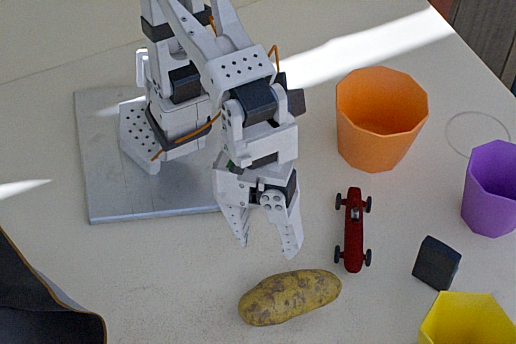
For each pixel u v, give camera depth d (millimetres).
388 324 1075
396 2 1360
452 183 1191
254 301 1043
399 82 1187
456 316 1034
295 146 960
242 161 929
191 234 1122
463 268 1123
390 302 1091
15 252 1072
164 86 1043
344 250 1102
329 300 1062
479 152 1129
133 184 1141
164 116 1065
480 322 1035
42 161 1164
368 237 1137
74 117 1205
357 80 1186
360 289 1097
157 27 1006
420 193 1179
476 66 1303
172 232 1122
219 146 1181
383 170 1188
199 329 1054
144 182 1143
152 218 1130
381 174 1190
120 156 1162
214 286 1086
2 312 1014
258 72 923
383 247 1131
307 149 1204
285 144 952
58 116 1204
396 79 1186
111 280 1079
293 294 1046
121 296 1071
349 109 1205
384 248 1129
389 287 1102
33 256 1091
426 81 1281
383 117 1221
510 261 1133
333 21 1331
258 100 917
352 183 1179
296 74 1272
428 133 1232
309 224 1142
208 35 943
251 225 1135
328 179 1180
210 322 1061
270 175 958
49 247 1099
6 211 1121
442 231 1150
